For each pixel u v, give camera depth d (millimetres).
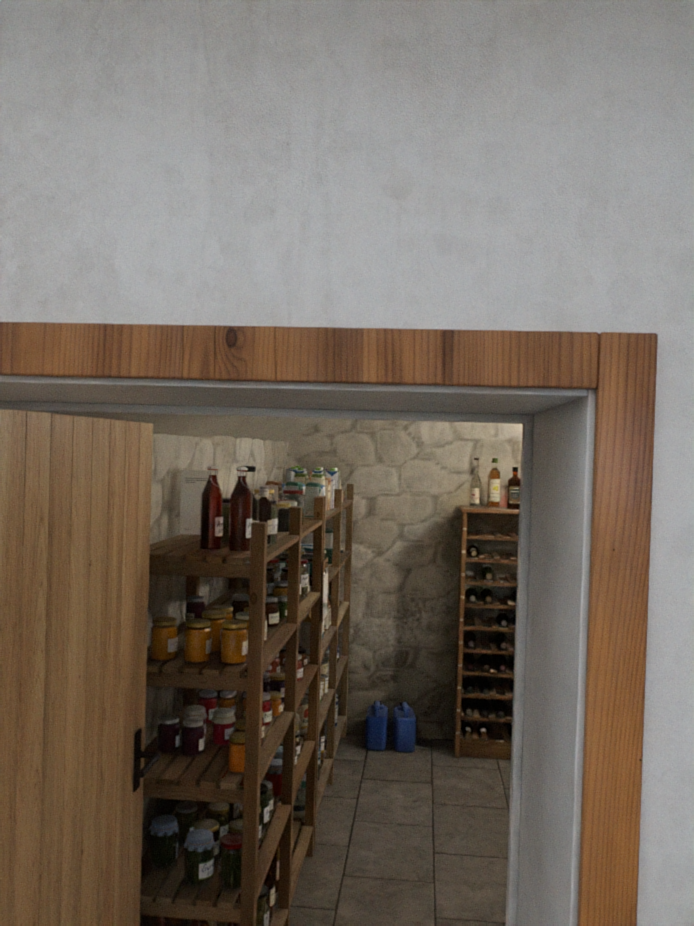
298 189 779
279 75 779
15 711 1478
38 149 801
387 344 760
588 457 758
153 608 2726
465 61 763
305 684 3367
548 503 976
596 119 753
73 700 1726
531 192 759
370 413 1154
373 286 773
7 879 1468
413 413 1148
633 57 750
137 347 781
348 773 4668
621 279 753
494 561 4932
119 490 1949
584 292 756
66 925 1727
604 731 746
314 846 3765
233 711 2673
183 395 938
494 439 5221
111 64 794
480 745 4960
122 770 2029
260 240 783
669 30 747
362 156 773
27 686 1521
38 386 858
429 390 770
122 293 795
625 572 743
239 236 784
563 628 848
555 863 850
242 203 784
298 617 3035
